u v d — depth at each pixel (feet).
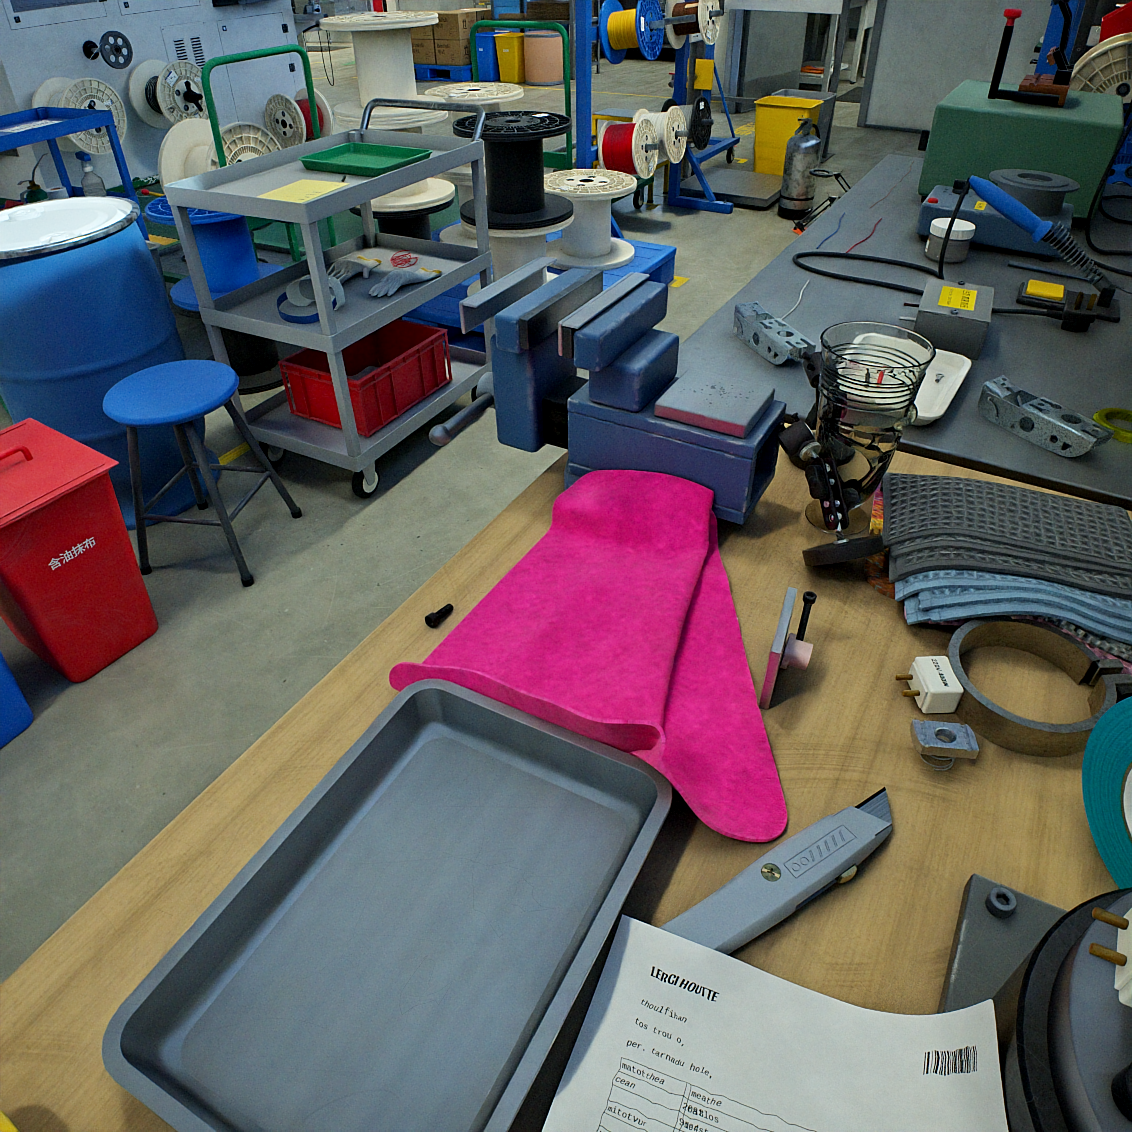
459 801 1.524
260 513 7.119
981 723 1.609
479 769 1.581
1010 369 2.938
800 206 13.576
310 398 7.385
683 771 1.561
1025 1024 0.934
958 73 18.604
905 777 1.549
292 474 7.612
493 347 2.158
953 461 2.493
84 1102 1.119
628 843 1.443
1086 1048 0.844
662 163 14.581
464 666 1.794
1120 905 0.972
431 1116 1.108
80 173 15.470
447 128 20.692
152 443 6.652
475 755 1.608
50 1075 1.146
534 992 1.244
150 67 15.527
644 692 1.673
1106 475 2.372
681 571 1.976
